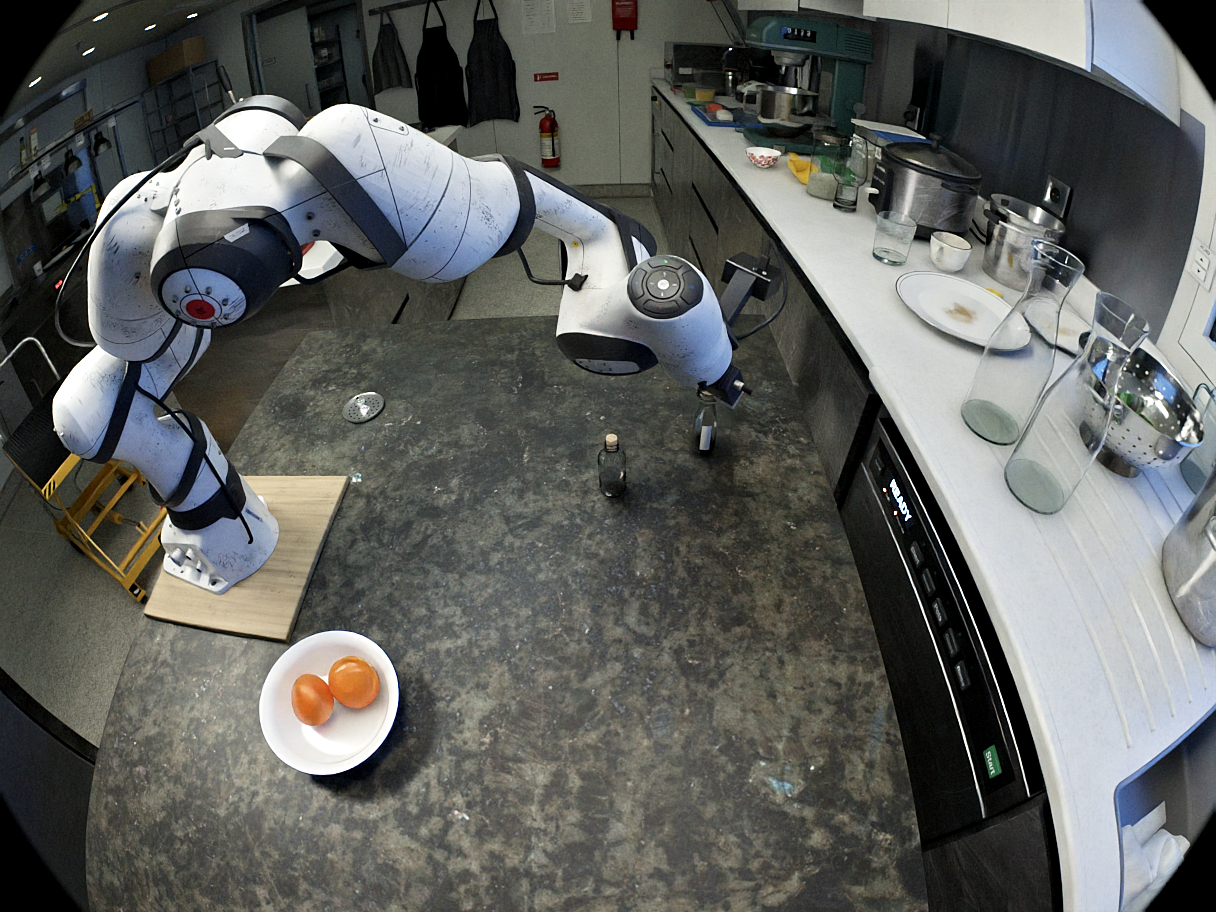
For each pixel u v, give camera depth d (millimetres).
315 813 473
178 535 627
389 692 554
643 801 503
